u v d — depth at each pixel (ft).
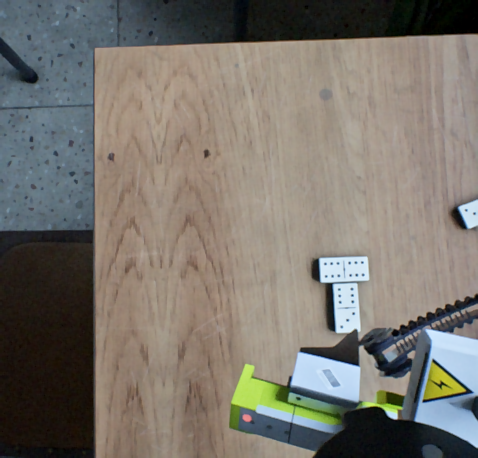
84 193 3.898
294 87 1.457
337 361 0.853
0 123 3.970
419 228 1.404
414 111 1.448
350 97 1.453
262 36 4.072
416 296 1.379
